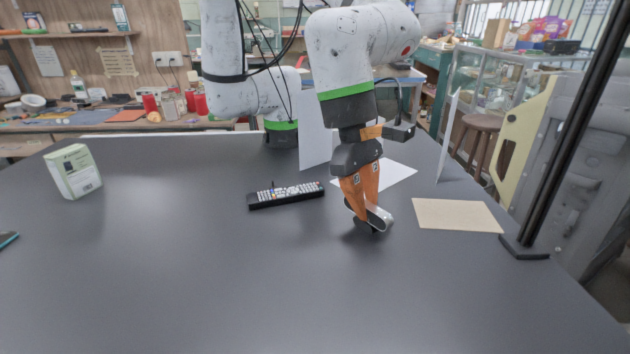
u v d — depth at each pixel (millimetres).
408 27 520
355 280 500
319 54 477
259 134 1119
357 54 471
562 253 1192
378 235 599
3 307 468
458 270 514
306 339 411
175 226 640
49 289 498
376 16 487
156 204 716
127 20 1821
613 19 374
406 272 512
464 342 402
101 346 409
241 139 1078
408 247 567
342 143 548
